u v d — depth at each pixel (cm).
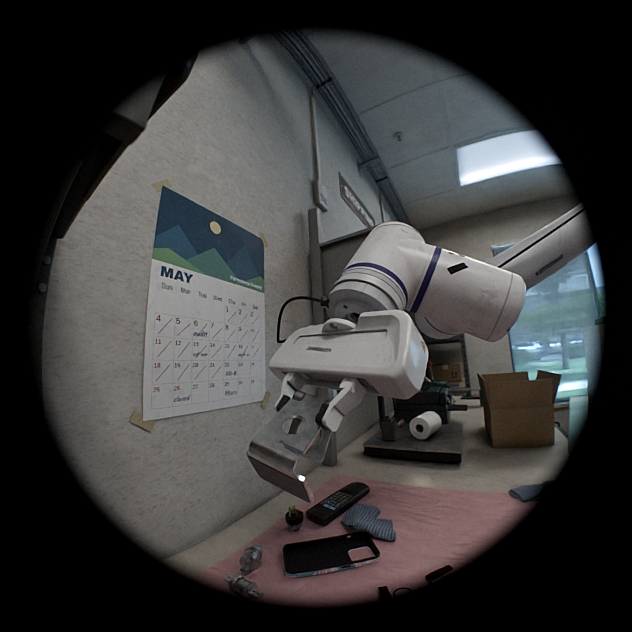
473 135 163.1
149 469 37.5
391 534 39.5
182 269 48.6
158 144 46.1
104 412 33.6
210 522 44.6
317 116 120.8
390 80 125.8
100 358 34.4
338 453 86.8
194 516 42.2
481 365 255.7
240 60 71.6
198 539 41.5
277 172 82.4
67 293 31.5
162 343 43.2
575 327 211.2
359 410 112.7
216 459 48.8
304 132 104.8
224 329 55.6
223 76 64.1
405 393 20.5
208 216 55.7
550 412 68.4
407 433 89.0
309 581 31.1
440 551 34.3
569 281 218.4
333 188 123.4
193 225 52.0
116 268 38.0
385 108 145.2
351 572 32.6
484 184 218.9
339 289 30.4
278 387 68.4
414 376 20.5
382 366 20.8
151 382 40.4
